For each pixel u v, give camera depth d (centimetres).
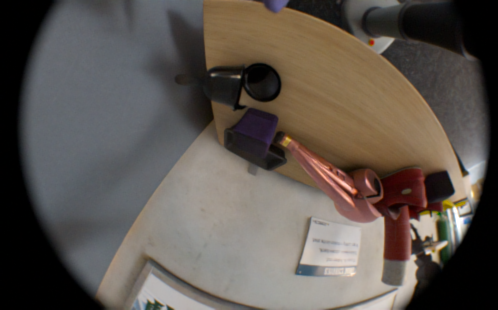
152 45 11.6
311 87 11.9
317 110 13.7
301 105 14.3
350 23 37.6
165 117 21.2
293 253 21.4
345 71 8.8
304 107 14.3
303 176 30.6
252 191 32.4
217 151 38.6
